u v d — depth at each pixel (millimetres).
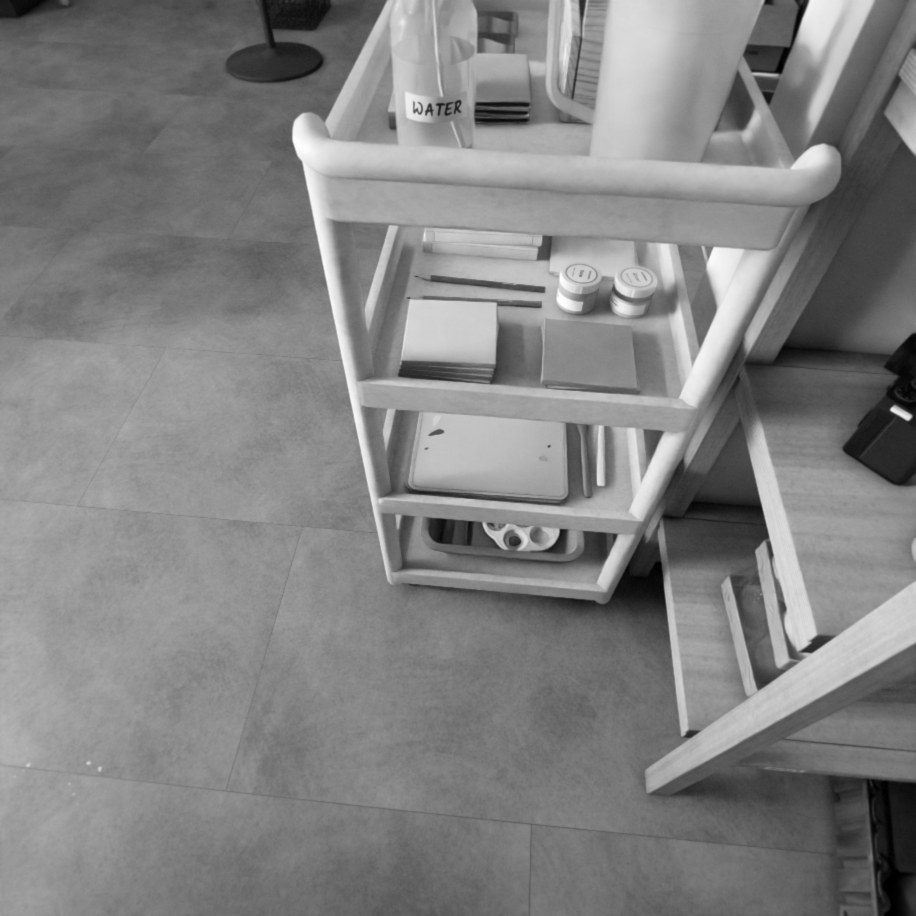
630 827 888
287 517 1199
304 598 1096
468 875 849
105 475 1252
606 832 883
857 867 810
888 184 545
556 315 718
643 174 363
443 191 443
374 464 735
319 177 444
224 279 1652
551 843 874
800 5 2082
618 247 794
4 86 2377
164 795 902
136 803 895
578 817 894
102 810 888
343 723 969
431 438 872
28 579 1109
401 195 448
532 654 1041
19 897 823
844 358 694
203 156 2057
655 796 913
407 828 882
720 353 545
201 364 1453
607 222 451
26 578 1110
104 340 1498
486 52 630
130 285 1630
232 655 1031
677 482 891
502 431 882
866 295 641
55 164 2013
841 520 562
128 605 1082
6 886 830
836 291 640
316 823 884
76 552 1144
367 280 1659
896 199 556
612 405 610
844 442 619
